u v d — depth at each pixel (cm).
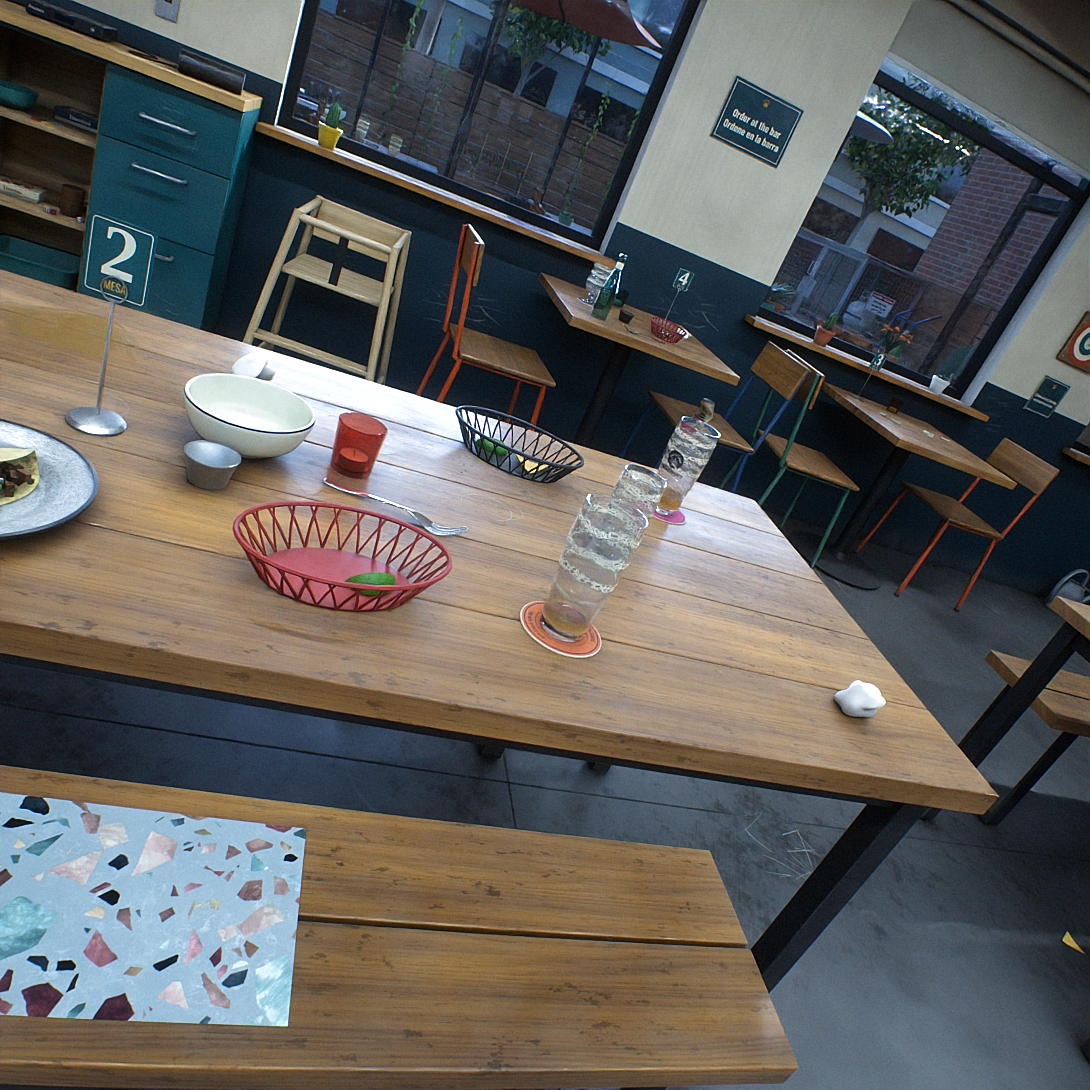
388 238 292.9
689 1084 83.8
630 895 99.4
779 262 348.8
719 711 88.1
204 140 251.8
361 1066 70.0
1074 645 192.3
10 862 73.0
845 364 381.0
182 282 272.8
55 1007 64.4
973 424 412.8
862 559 410.1
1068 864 230.8
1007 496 442.7
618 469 146.3
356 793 153.4
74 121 260.3
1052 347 396.8
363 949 79.7
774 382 329.1
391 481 105.9
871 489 370.2
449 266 324.8
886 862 198.6
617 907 96.9
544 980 84.5
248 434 90.4
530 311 340.6
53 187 283.1
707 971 93.7
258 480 92.6
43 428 84.3
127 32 264.3
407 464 112.5
